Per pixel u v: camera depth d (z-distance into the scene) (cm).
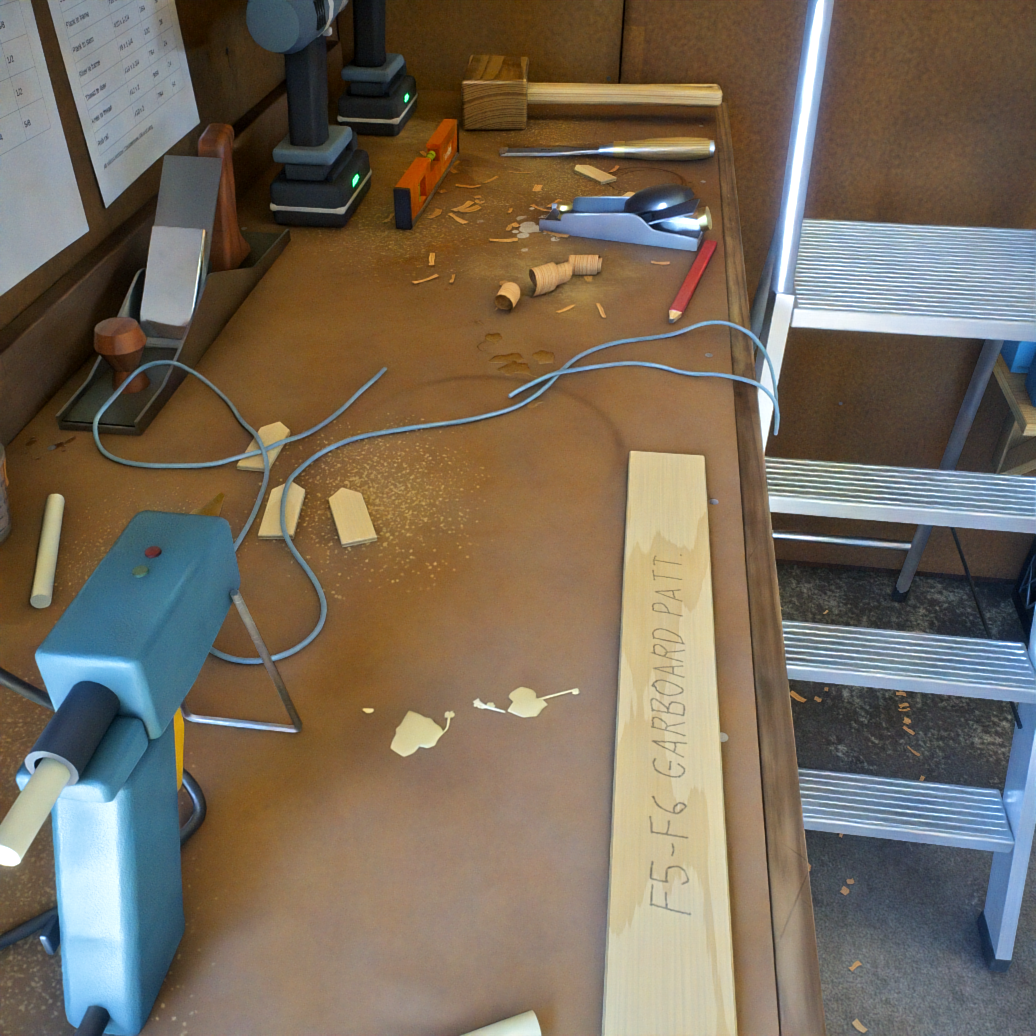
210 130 89.2
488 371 81.3
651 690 53.7
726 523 65.9
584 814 48.3
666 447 72.8
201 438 73.6
